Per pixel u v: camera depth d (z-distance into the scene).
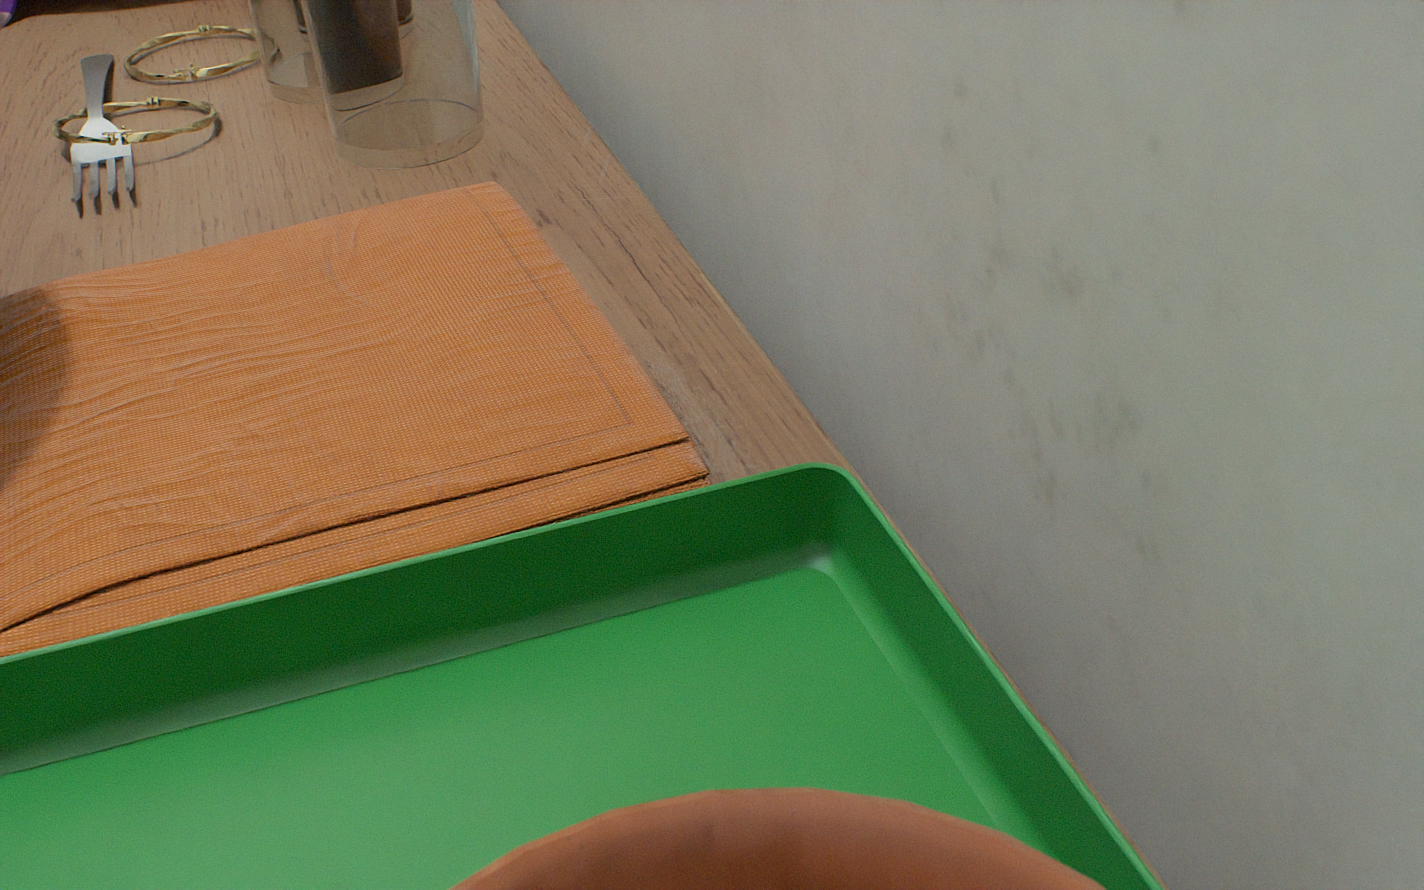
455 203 0.470
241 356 0.396
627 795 0.276
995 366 0.326
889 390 0.390
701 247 0.535
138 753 0.288
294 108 0.598
